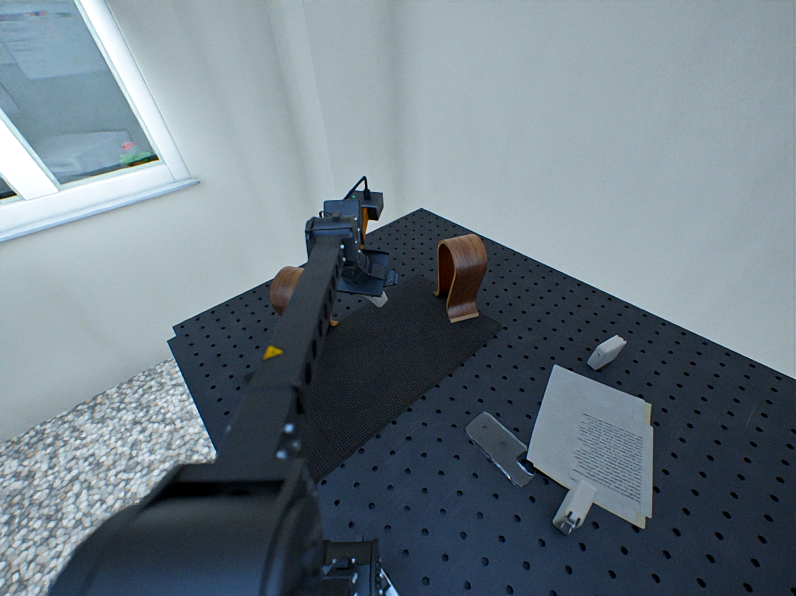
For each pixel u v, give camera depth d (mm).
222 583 109
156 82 1312
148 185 1489
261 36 1453
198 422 1665
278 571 112
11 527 1359
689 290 1082
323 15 1283
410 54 1487
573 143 1140
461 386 827
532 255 1498
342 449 723
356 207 515
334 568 402
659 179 1002
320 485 674
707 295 1050
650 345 890
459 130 1479
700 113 867
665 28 843
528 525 605
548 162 1239
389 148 1825
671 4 816
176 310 1858
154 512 134
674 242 1050
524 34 1096
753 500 615
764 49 741
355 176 1776
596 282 1321
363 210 568
